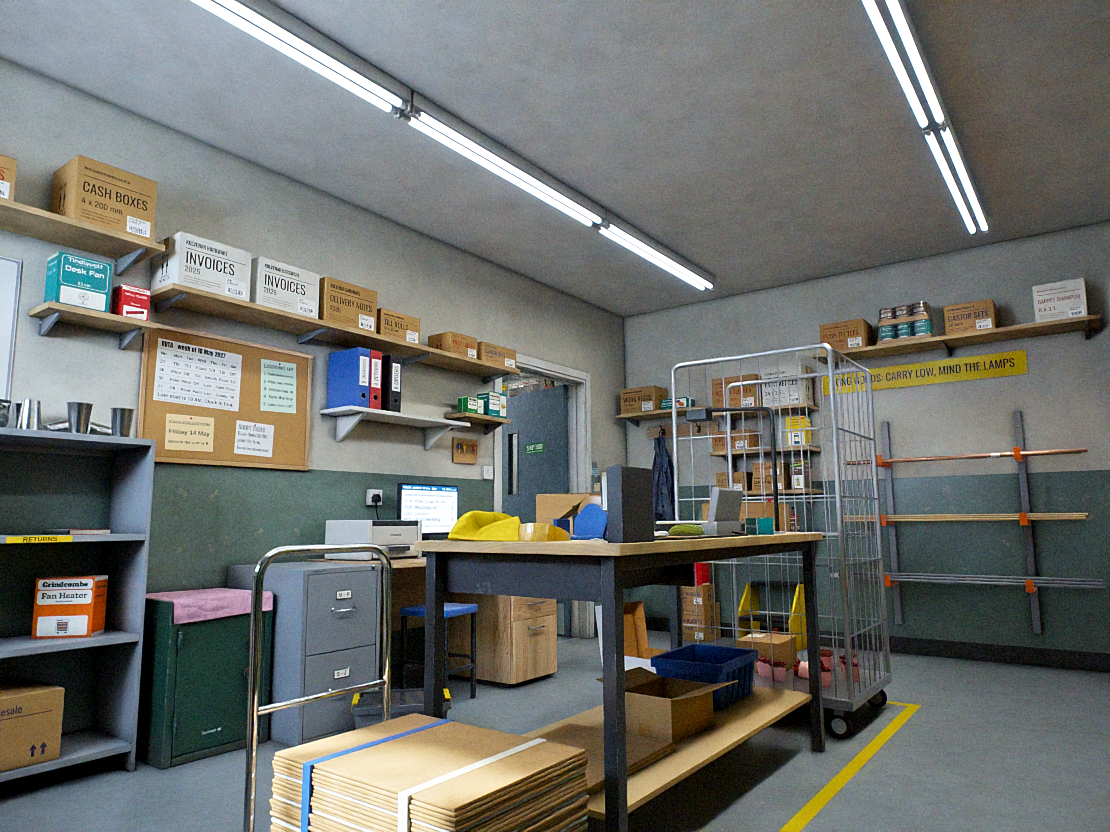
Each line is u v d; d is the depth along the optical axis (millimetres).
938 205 4329
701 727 2445
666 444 6265
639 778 1994
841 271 5468
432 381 4643
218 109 3267
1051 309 4471
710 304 6152
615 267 5342
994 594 4731
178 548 3282
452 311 4846
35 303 2916
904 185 4066
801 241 4872
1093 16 2707
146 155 3319
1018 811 2297
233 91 3132
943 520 4722
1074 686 3992
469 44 2837
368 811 1437
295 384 3822
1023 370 4758
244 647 3052
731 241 4862
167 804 2412
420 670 4357
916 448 5094
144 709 2868
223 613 2976
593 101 3228
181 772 2723
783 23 2731
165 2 2595
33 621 2699
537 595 1976
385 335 4043
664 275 5524
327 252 4076
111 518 3043
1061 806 2334
